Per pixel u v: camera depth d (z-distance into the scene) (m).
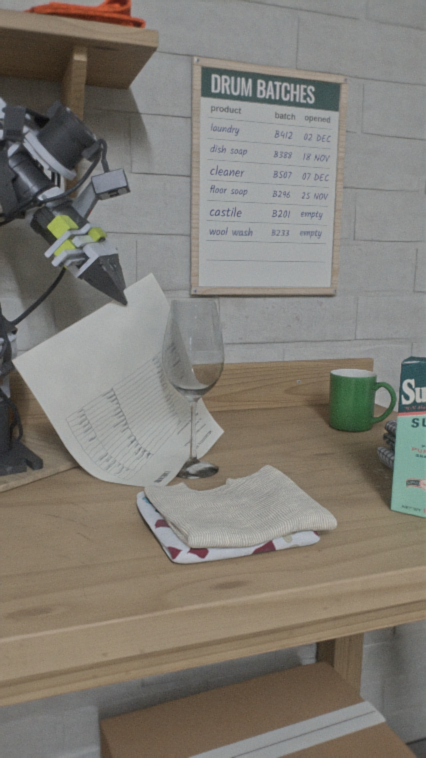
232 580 0.547
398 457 0.692
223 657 0.600
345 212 1.200
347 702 1.015
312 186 1.156
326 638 0.637
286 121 1.117
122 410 0.825
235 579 0.548
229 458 0.888
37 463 0.794
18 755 1.182
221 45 1.066
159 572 0.559
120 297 0.780
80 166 1.028
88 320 0.779
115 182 0.758
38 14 0.768
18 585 0.532
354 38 1.142
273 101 1.102
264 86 1.092
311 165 1.148
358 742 0.930
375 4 1.144
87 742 1.226
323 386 1.231
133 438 0.851
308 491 0.764
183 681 1.278
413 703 1.498
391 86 1.188
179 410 0.903
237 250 1.130
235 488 0.706
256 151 1.108
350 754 0.907
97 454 0.808
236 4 1.065
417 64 1.194
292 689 1.043
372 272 1.245
